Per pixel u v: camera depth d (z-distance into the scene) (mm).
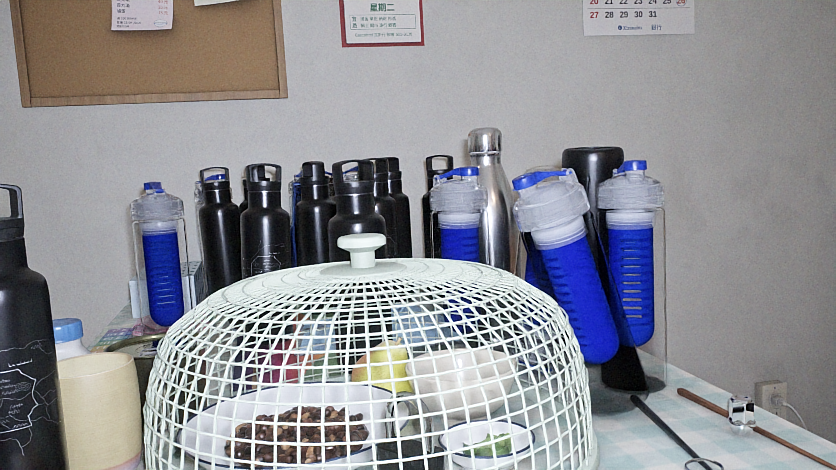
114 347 794
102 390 613
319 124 1611
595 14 1726
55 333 752
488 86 1689
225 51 1539
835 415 2013
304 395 747
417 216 1684
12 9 1435
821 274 1954
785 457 609
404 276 609
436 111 1668
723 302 1894
